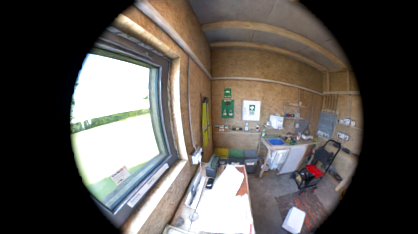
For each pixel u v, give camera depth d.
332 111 0.846
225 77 1.499
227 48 1.452
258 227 0.480
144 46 0.239
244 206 0.459
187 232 0.220
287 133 1.502
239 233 0.238
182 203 0.477
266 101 1.532
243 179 0.770
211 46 1.252
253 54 1.295
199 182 0.727
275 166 1.446
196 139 0.977
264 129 1.693
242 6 0.334
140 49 0.209
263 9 0.307
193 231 0.252
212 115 1.786
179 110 0.615
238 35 0.935
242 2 0.279
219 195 0.591
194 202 0.493
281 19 0.353
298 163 1.255
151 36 0.203
